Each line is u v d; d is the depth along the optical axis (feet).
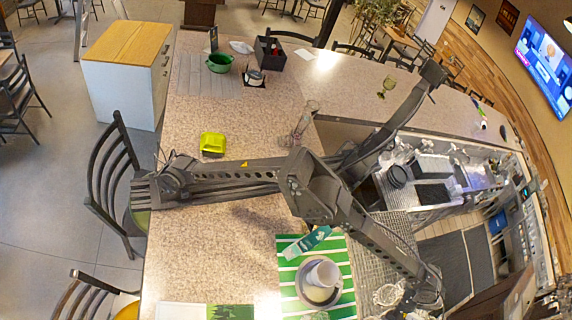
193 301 2.071
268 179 1.475
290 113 3.744
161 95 7.869
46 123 7.950
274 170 1.388
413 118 3.972
